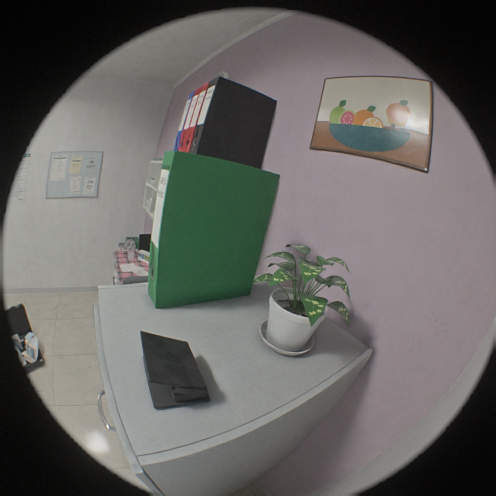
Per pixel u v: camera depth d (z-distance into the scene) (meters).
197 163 0.419
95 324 0.432
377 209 0.524
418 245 0.440
